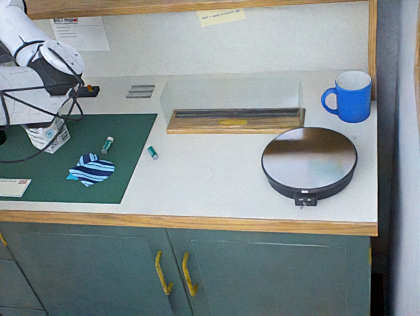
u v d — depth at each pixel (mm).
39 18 1442
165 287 1393
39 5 1461
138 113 1540
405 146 1150
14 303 1659
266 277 1345
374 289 2038
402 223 1215
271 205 1220
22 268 1526
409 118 1050
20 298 1633
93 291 1529
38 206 1337
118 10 1383
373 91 1398
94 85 1677
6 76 884
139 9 1371
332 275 1294
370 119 1370
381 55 1515
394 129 1622
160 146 1424
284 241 1253
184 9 1348
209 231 1278
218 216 1224
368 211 1165
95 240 1377
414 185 923
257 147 1362
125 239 1351
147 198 1297
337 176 1189
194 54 1591
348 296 1339
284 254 1277
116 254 1398
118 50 1631
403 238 1177
